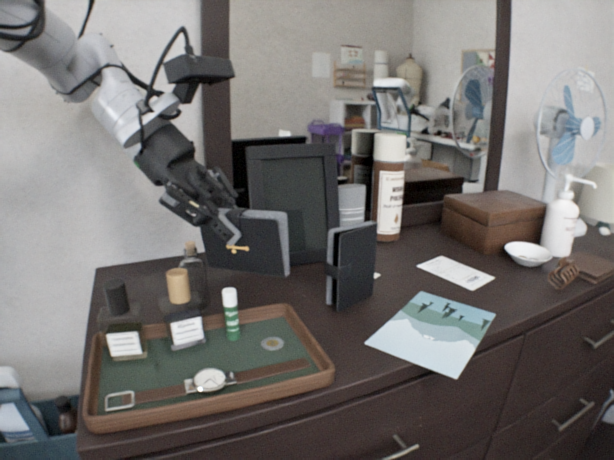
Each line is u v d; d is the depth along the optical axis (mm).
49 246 670
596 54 1170
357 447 479
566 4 1033
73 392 775
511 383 609
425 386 494
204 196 485
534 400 681
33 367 718
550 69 1081
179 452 367
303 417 425
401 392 476
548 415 753
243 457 403
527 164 1157
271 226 486
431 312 576
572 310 631
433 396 511
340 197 803
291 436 421
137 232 740
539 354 618
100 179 678
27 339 697
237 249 520
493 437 655
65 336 733
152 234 754
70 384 767
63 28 388
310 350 478
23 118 581
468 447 621
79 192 668
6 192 605
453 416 556
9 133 577
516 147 1111
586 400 858
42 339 712
